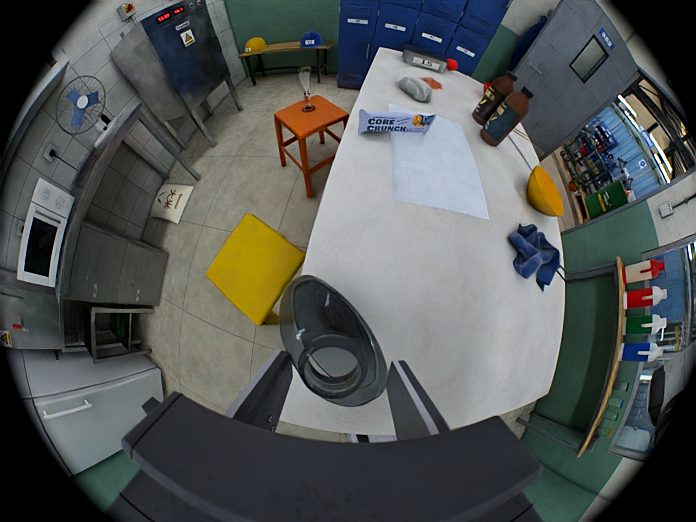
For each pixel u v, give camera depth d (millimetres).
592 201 1225
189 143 1159
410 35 714
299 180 1106
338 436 756
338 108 719
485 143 360
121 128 274
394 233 275
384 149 313
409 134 330
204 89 719
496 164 343
